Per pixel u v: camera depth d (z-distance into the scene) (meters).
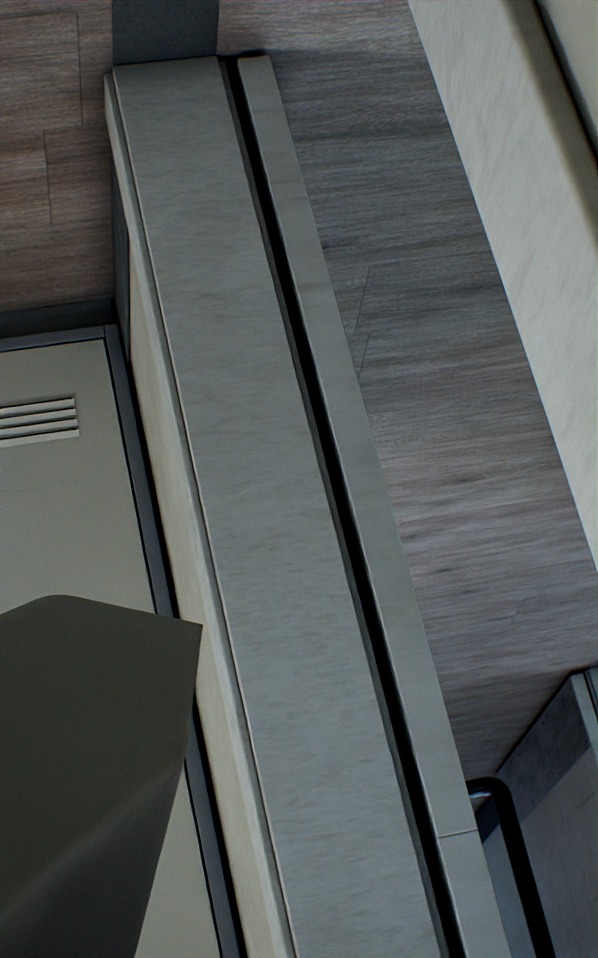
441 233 2.144
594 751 4.153
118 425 2.010
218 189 1.630
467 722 4.514
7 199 1.873
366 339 2.366
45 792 0.086
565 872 4.550
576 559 3.453
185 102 1.682
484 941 1.280
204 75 1.703
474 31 0.455
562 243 0.412
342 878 1.299
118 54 1.685
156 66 1.703
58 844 0.081
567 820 4.461
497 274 2.274
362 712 1.371
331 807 1.328
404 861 1.311
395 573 1.433
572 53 0.412
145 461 2.069
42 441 1.989
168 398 1.525
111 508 1.952
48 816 0.083
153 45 1.684
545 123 0.411
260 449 1.487
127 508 1.954
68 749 0.091
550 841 4.653
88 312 2.102
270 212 1.655
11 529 1.927
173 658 0.109
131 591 1.902
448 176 2.024
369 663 1.404
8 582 1.893
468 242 2.179
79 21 1.626
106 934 0.093
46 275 2.035
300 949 1.268
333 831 1.318
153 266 1.578
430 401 2.600
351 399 1.517
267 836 1.321
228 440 1.489
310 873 1.299
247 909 1.628
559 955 4.728
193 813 1.781
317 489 1.472
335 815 1.325
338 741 1.356
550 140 0.409
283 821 1.318
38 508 1.944
